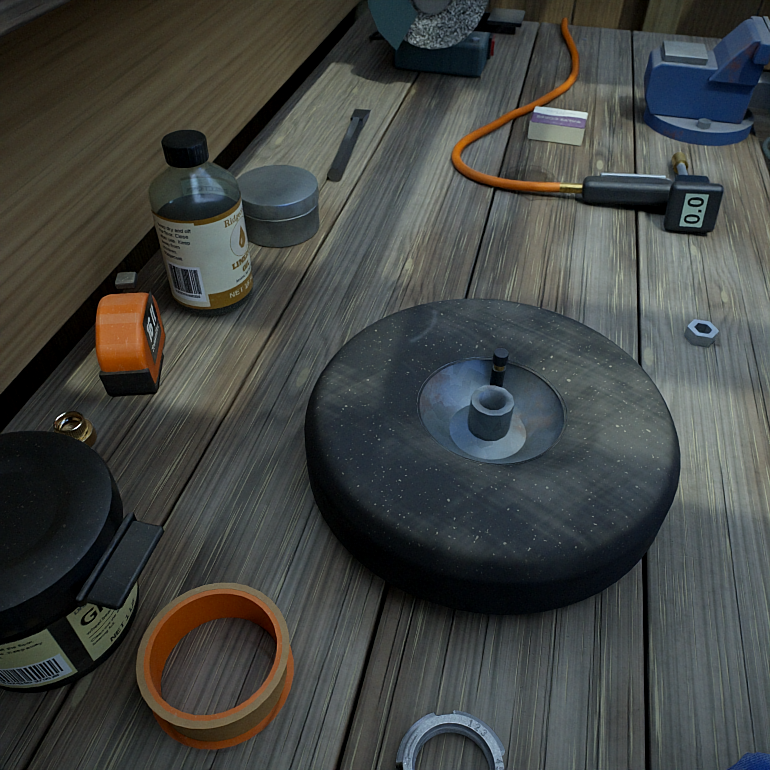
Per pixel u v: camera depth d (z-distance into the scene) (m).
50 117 0.541
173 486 0.507
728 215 0.787
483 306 0.545
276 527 0.482
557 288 0.684
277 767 0.373
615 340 0.629
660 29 1.919
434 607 0.441
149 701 0.368
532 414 0.496
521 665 0.414
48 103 0.537
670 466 0.436
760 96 0.903
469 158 0.880
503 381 0.512
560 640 0.426
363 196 0.809
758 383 0.590
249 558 0.465
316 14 1.070
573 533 0.396
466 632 0.429
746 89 0.887
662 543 0.476
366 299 0.668
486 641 0.425
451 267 0.708
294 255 0.721
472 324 0.525
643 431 0.451
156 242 0.940
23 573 0.337
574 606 0.442
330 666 0.413
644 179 0.778
